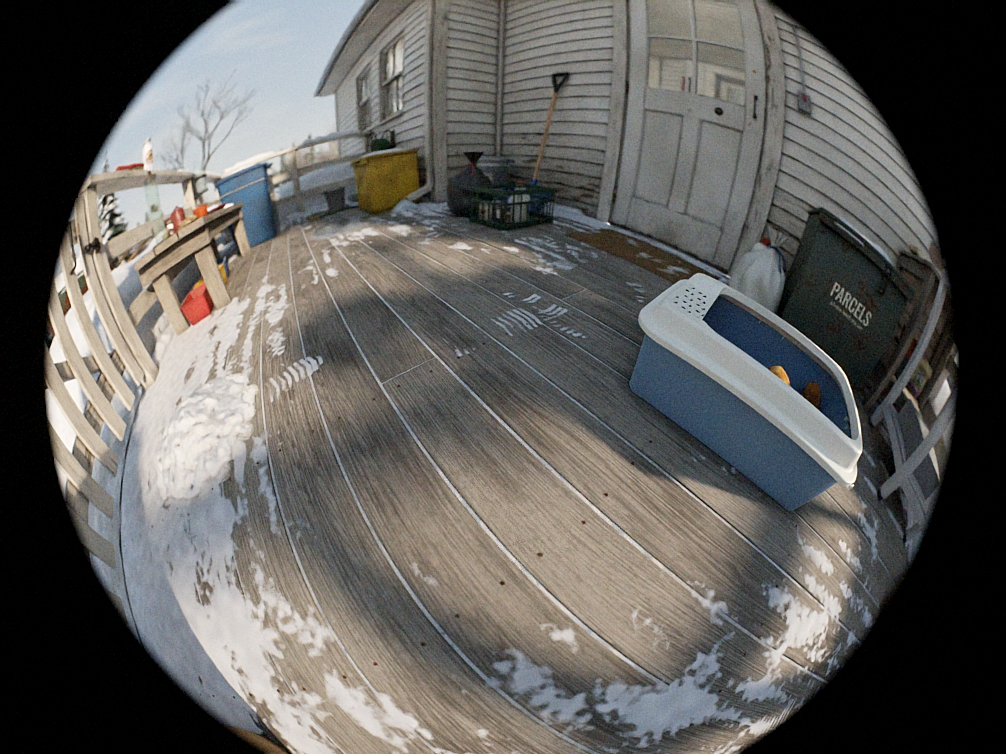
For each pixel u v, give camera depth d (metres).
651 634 0.211
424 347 0.630
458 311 0.751
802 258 0.612
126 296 0.391
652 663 0.175
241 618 0.158
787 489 0.289
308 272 1.015
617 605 0.254
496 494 0.385
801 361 0.421
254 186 1.347
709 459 0.411
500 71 1.461
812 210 0.501
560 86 1.253
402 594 0.265
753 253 0.751
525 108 1.603
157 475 0.264
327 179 2.625
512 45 1.235
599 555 0.311
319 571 0.265
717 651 0.155
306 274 1.000
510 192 1.225
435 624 0.240
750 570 0.241
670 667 0.162
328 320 0.717
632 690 0.148
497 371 0.578
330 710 0.096
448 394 0.527
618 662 0.188
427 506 0.364
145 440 0.310
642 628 0.221
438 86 1.341
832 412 0.318
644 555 0.303
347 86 2.383
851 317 0.435
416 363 0.590
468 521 0.352
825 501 0.273
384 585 0.270
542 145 1.551
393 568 0.293
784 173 0.638
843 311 0.464
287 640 0.166
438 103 1.450
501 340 0.653
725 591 0.229
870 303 0.331
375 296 0.816
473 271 0.947
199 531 0.233
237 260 1.422
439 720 0.126
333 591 0.248
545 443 0.453
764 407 0.291
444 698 0.156
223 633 0.116
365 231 1.453
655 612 0.235
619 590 0.270
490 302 0.783
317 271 1.013
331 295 0.840
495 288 0.851
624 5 0.484
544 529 0.345
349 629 0.211
